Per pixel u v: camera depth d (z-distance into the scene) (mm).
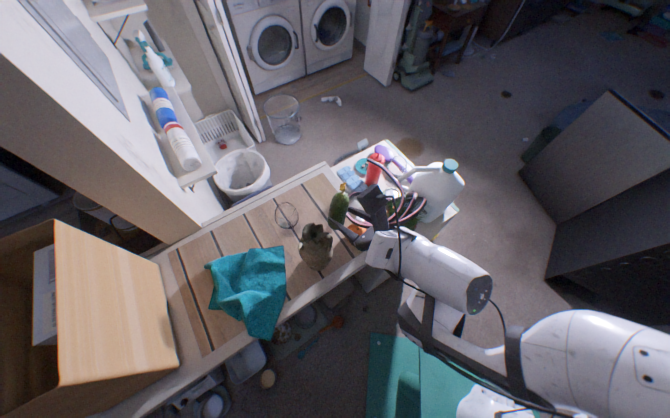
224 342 663
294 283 740
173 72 1343
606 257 1269
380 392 1338
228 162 1686
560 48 3022
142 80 1306
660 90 2636
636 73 2781
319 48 2510
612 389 234
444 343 397
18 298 535
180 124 982
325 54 2639
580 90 2628
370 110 2456
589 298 1511
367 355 1433
